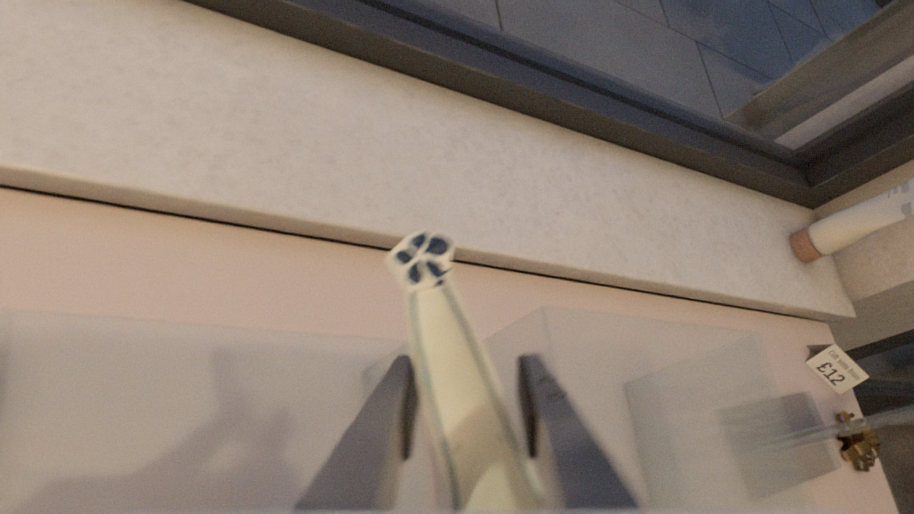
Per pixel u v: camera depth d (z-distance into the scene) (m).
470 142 0.549
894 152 0.766
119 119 0.386
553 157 0.604
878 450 0.703
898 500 1.795
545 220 0.561
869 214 0.731
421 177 0.502
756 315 0.727
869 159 0.773
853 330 0.949
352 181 0.463
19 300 0.339
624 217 0.627
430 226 0.486
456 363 0.161
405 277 0.158
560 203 0.582
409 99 0.530
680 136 0.696
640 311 0.617
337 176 0.457
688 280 0.643
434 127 0.533
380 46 0.510
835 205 0.857
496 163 0.557
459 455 0.169
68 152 0.362
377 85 0.517
